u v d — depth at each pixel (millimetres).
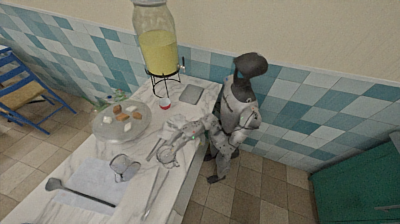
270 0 657
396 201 798
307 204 1386
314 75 826
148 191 590
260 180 1500
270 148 1495
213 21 793
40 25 1307
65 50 1450
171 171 642
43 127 1816
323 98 908
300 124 1123
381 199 864
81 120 1901
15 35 1552
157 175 622
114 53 1244
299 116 1069
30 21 1313
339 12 617
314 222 1302
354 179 1046
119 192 585
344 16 621
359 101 854
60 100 1772
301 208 1363
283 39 747
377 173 920
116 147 707
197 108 893
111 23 1033
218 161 1033
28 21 1322
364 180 981
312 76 833
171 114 854
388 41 636
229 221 1274
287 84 916
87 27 1137
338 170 1181
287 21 690
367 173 975
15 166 1516
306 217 1322
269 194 1422
